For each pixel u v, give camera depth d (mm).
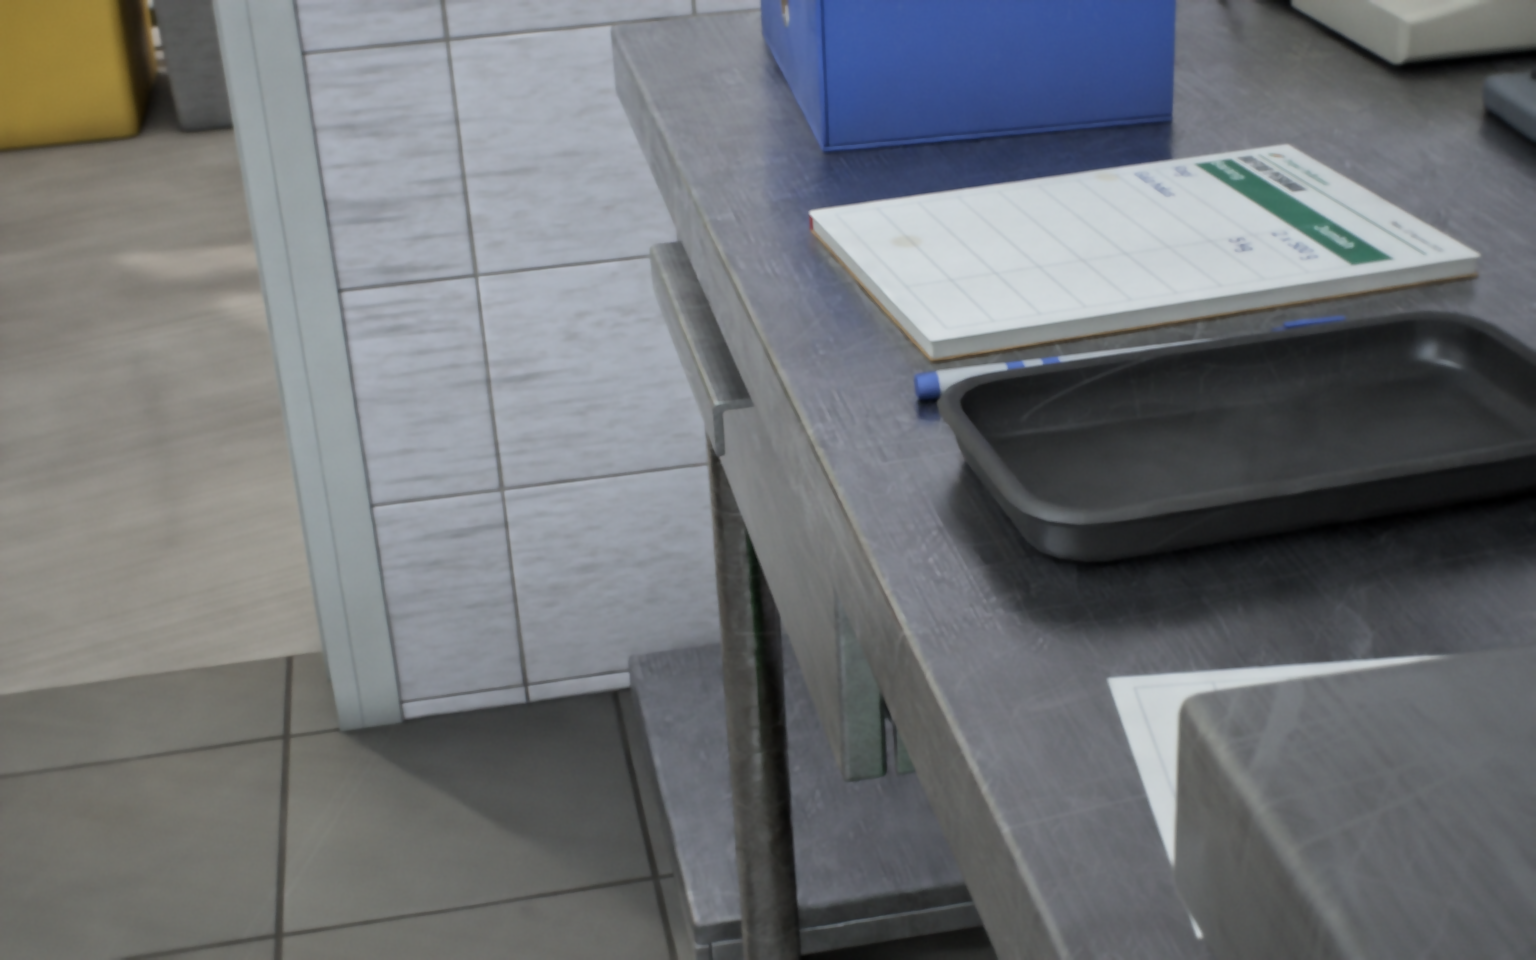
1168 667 550
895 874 1603
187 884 1769
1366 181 886
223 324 2923
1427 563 592
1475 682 348
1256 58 1062
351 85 1729
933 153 950
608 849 1783
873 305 789
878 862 1617
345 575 1904
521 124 1768
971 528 625
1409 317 701
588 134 1782
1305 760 331
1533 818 314
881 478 658
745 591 1285
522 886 1743
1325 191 852
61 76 3694
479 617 1953
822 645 834
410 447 1870
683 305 969
